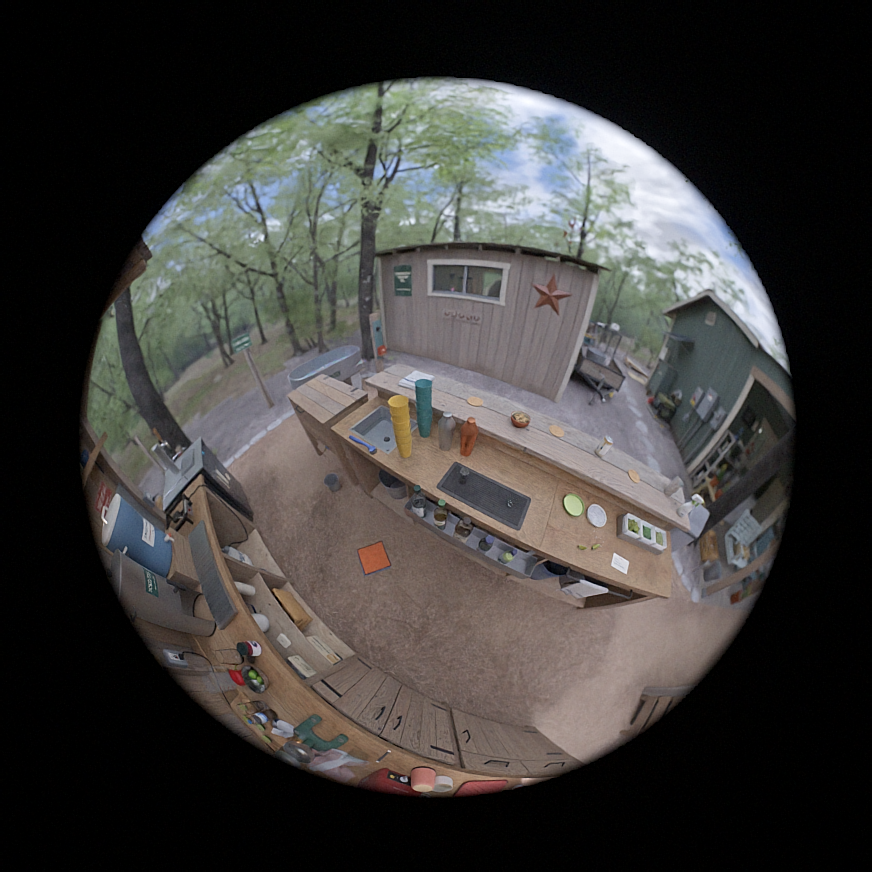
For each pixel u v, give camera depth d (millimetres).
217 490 1063
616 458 906
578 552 700
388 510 1795
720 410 1149
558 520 830
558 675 641
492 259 2298
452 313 3268
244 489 1748
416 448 1154
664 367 3084
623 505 821
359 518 1713
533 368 3116
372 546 1527
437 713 423
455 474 1025
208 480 977
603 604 809
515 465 1078
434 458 1105
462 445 1065
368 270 2891
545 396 3283
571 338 2434
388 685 581
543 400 3241
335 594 1186
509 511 869
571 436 1030
